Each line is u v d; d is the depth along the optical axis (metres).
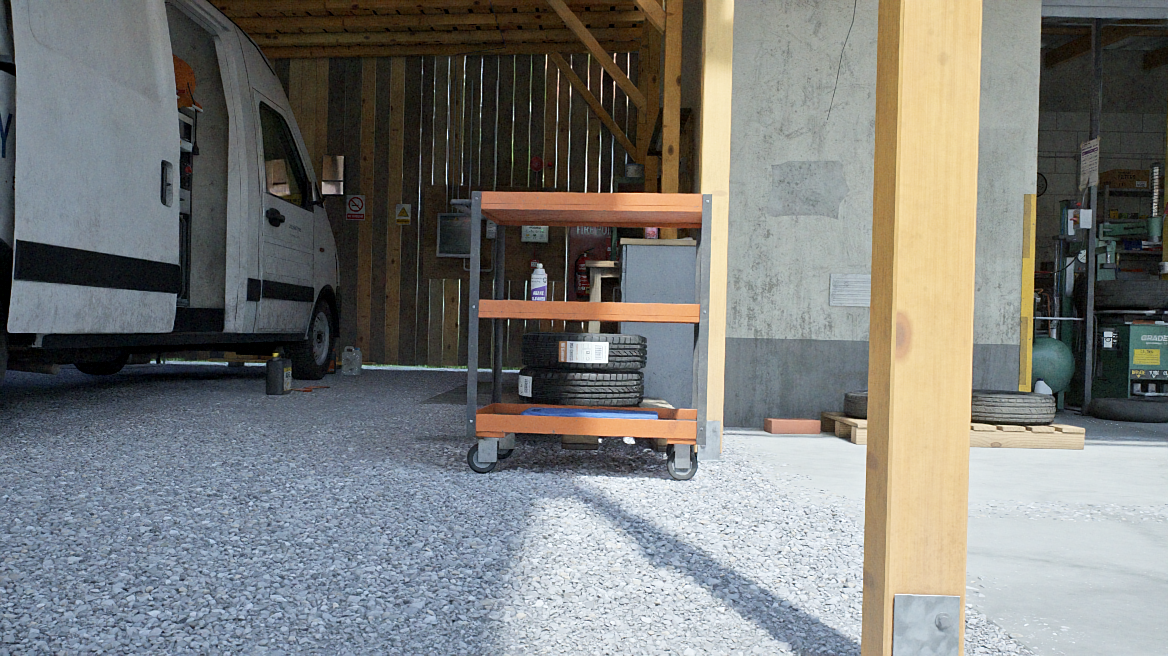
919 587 1.130
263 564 1.786
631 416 2.949
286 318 6.559
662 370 4.660
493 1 8.139
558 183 9.731
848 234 4.560
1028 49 4.539
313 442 3.578
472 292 2.872
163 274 4.453
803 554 1.958
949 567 1.130
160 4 4.582
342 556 1.840
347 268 9.776
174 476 2.720
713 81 3.312
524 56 9.729
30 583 1.599
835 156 4.559
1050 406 4.068
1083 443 3.978
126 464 2.946
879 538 1.161
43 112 3.503
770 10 4.559
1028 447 3.974
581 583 1.685
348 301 9.778
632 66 9.710
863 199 4.558
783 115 4.562
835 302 4.548
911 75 1.126
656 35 7.328
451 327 9.762
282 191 9.782
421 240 9.761
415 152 9.755
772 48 4.561
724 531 2.164
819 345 4.566
